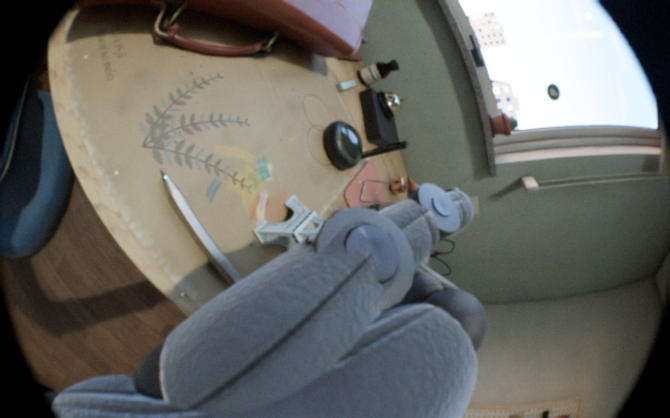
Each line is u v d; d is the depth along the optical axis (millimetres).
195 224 148
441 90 470
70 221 308
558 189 436
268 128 229
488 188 587
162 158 131
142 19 75
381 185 484
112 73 74
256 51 193
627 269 286
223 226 180
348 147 307
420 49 414
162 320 585
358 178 390
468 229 725
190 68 141
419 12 336
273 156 235
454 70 413
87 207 375
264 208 221
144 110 111
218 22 154
